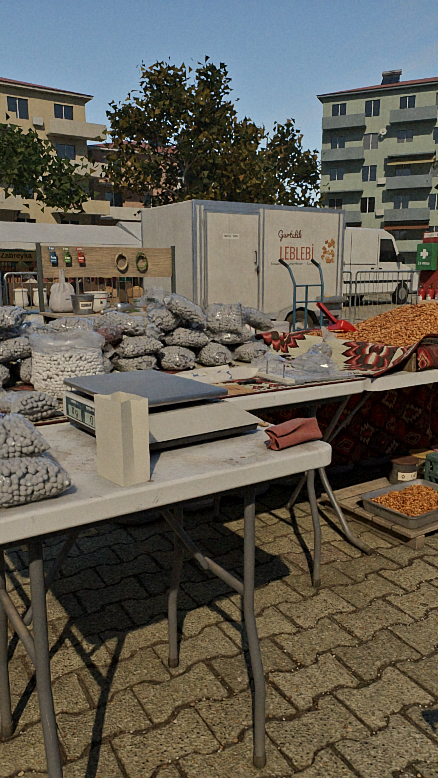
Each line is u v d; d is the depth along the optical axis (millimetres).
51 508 947
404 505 2526
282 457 1198
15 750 1413
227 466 1138
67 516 961
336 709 1537
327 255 8738
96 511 988
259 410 1861
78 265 4693
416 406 3375
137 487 1031
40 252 4510
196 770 1353
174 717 1516
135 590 2105
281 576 2203
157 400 1177
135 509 1028
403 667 1697
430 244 9371
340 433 3111
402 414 3346
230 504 2872
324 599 2044
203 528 2607
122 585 2139
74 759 1391
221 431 1294
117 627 1889
